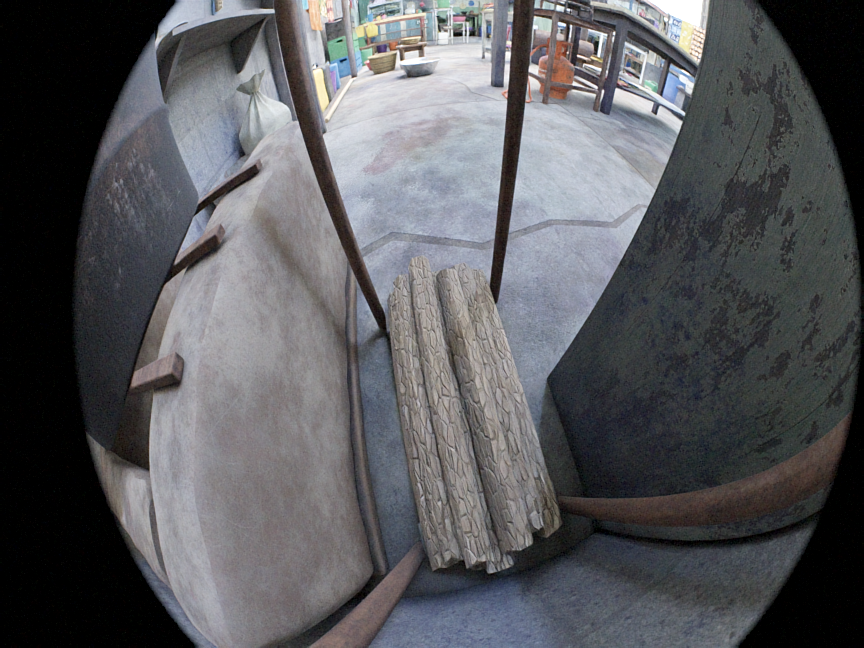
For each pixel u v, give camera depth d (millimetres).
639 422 214
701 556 88
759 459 64
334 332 369
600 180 825
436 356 344
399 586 157
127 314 57
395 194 740
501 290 559
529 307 537
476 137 955
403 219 677
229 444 107
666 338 171
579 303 544
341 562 180
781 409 53
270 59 781
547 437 406
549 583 215
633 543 204
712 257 113
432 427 318
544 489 299
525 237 644
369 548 279
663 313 172
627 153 1016
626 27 804
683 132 105
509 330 510
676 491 151
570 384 365
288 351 223
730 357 104
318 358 296
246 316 162
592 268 597
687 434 146
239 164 624
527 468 291
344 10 1396
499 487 261
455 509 254
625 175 876
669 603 69
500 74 1394
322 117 1040
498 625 155
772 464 50
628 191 808
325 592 128
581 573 205
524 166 834
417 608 222
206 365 106
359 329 508
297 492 167
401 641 137
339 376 356
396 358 392
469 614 191
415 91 1422
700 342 133
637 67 4701
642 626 65
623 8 684
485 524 258
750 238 77
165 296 267
